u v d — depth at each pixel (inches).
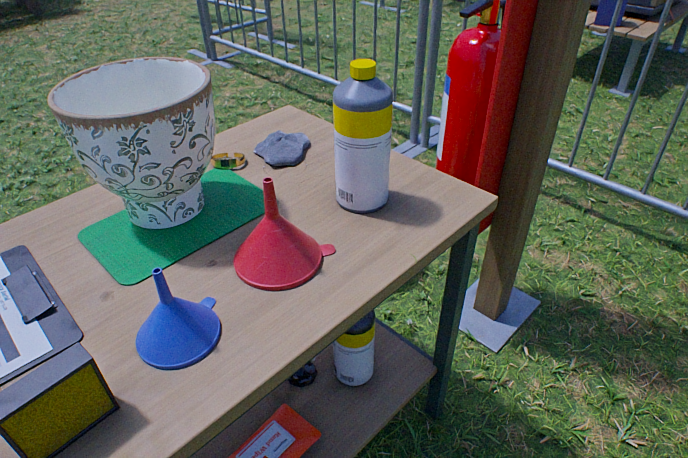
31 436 16.23
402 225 27.52
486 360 48.44
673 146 81.48
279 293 23.52
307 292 23.54
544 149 39.92
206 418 18.42
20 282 23.86
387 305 54.45
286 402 37.29
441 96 97.64
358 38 129.00
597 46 119.80
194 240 26.62
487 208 29.03
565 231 64.16
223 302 23.11
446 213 28.34
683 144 81.98
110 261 25.37
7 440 15.51
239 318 22.31
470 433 42.47
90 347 21.12
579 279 57.11
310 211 28.71
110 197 30.22
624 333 50.73
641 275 57.44
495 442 41.77
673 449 40.87
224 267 25.03
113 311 22.76
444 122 43.17
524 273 58.08
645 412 43.63
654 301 53.53
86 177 76.72
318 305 22.87
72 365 16.61
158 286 19.38
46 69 115.46
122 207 29.35
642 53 117.44
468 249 31.34
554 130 39.71
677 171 75.31
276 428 33.80
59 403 16.59
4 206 70.84
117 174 23.54
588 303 54.13
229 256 25.69
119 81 27.38
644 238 62.76
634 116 90.53
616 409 43.94
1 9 162.32
